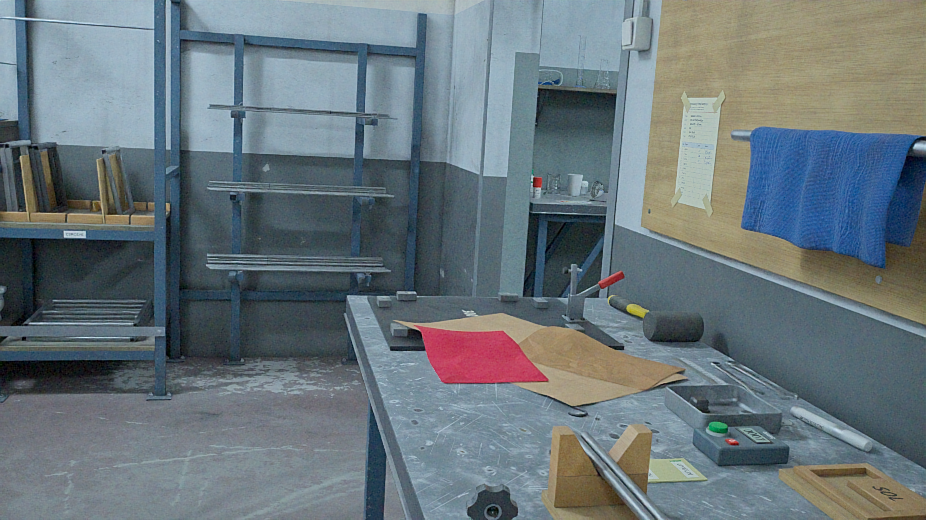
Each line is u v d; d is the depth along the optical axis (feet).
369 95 13.402
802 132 3.903
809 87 4.300
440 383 4.154
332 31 13.114
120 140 12.753
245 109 11.944
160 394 11.654
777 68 4.579
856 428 3.997
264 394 12.012
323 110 12.730
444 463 3.215
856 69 3.953
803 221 3.823
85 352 11.348
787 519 2.919
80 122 12.593
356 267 12.862
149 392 11.819
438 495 2.944
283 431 10.707
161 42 10.870
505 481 3.089
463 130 12.589
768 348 4.721
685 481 3.178
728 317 5.143
